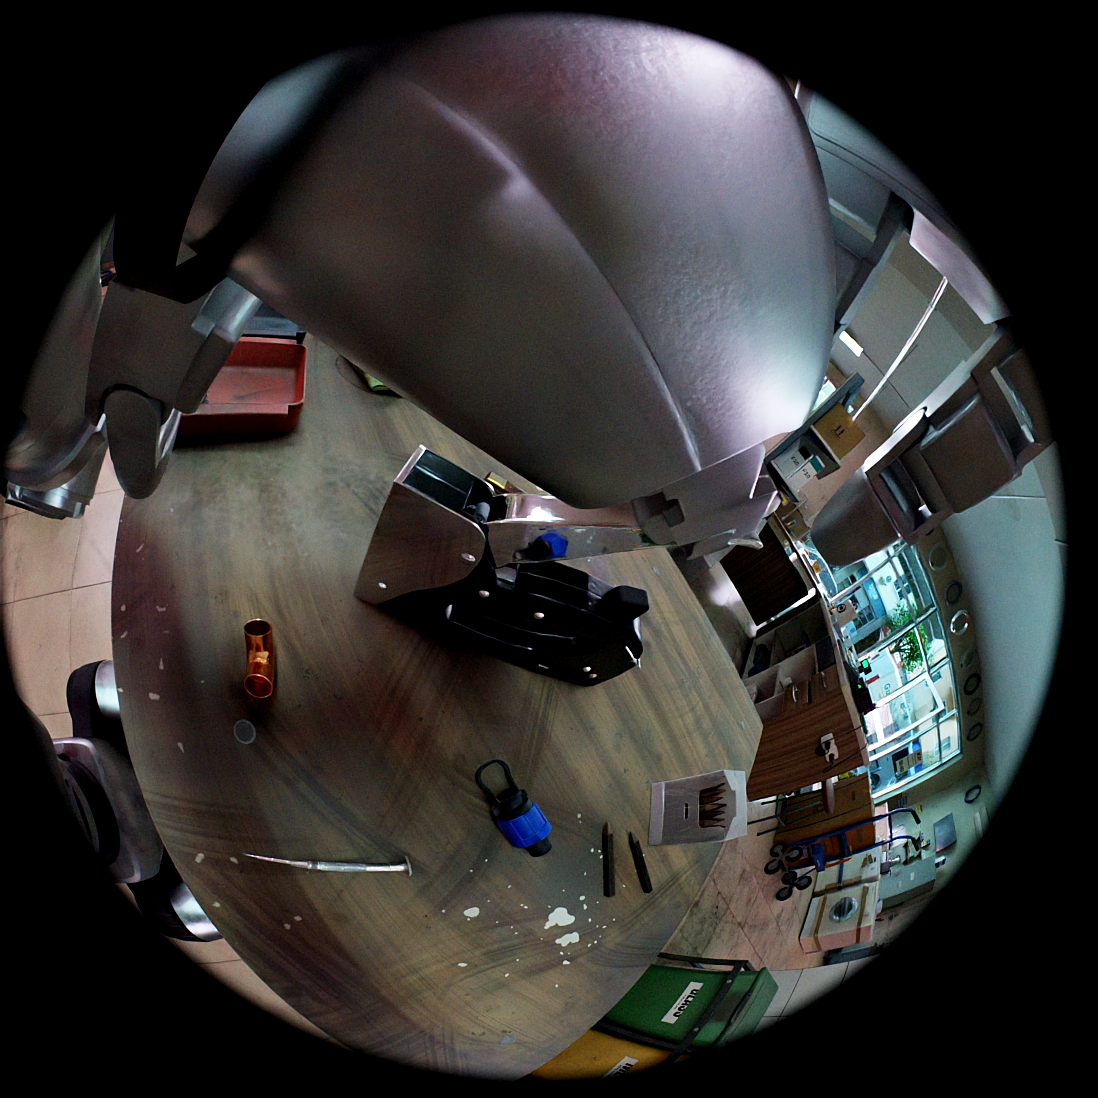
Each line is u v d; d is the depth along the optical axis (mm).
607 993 76
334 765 137
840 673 1148
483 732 205
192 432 163
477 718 209
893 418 2220
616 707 286
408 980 55
